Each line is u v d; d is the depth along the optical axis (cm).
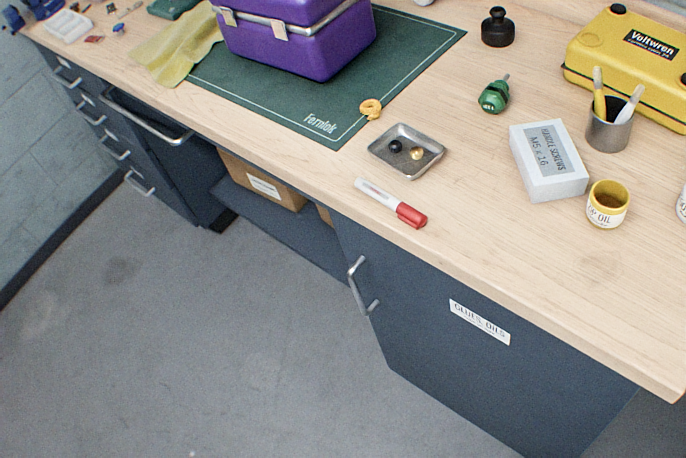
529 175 70.5
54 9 133.9
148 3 123.5
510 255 68.7
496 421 119.5
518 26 95.9
